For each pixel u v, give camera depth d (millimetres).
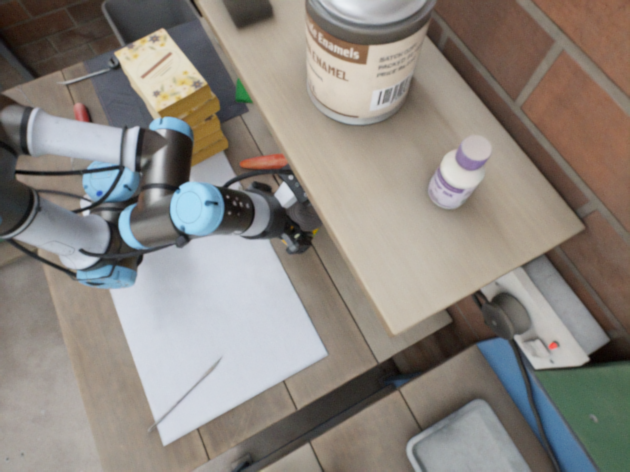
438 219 389
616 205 350
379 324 795
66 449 1428
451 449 661
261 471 653
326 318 800
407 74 383
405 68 370
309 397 748
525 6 344
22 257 1687
